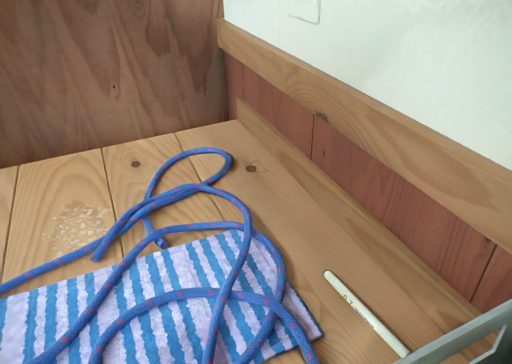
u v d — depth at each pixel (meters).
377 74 0.372
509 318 0.223
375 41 0.363
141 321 0.364
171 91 0.754
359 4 0.370
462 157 0.284
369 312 0.360
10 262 0.439
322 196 0.502
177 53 0.721
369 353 0.335
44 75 0.647
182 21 0.695
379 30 0.354
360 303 0.368
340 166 0.463
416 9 0.309
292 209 0.507
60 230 0.484
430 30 0.302
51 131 0.699
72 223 0.495
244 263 0.423
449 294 0.332
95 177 0.585
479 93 0.277
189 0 0.681
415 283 0.370
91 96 0.696
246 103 0.697
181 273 0.413
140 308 0.366
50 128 0.695
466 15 0.271
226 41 0.695
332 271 0.415
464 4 0.270
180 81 0.751
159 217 0.500
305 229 0.473
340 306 0.377
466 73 0.282
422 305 0.369
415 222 0.364
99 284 0.403
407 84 0.339
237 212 0.505
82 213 0.512
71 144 0.726
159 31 0.687
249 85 0.672
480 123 0.282
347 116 0.405
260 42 0.573
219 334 0.350
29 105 0.662
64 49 0.640
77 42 0.643
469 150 0.291
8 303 0.385
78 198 0.540
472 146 0.293
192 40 0.720
